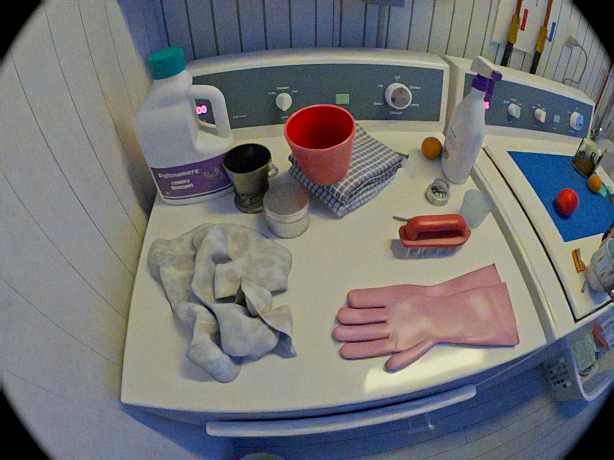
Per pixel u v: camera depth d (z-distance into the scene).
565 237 0.493
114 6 0.382
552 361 1.035
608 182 0.625
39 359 0.224
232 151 0.522
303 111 0.478
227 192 0.579
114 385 0.374
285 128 0.458
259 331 0.359
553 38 0.649
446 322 0.403
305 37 0.708
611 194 0.575
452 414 1.053
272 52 0.632
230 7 0.616
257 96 0.639
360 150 0.567
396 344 0.390
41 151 0.267
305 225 0.521
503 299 0.418
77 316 0.325
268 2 0.620
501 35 0.673
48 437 0.185
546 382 1.058
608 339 1.002
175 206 0.571
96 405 0.309
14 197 0.220
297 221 0.494
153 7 0.558
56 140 0.297
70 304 0.314
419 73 0.631
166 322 0.423
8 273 0.202
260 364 0.389
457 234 0.476
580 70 0.724
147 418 0.445
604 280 0.363
